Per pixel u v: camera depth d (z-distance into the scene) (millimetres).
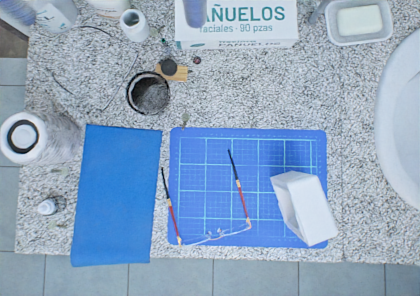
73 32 919
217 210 866
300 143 877
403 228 855
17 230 875
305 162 872
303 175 728
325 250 855
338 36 899
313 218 675
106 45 914
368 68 893
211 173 875
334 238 857
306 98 890
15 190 1700
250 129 883
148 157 879
